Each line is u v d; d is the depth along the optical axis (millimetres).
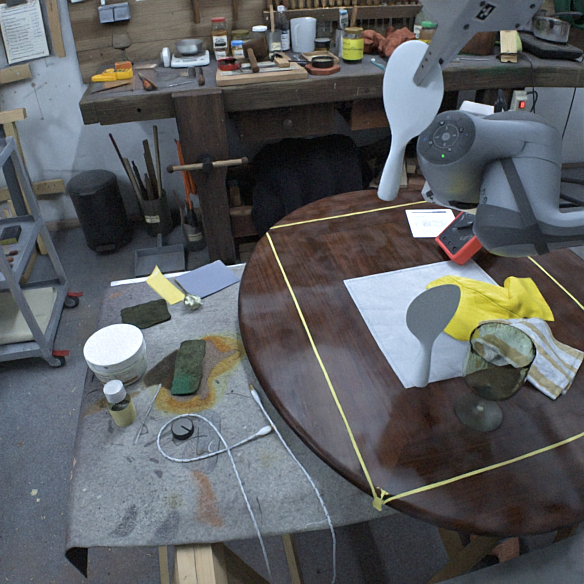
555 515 583
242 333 877
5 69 2099
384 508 673
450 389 759
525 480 630
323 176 2172
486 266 1009
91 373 863
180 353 895
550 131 562
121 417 755
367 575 1249
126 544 624
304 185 2210
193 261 2425
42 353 1781
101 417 785
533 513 590
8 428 1650
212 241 2173
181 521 649
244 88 1839
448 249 1017
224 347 903
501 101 690
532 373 759
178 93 1783
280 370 800
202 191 2010
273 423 767
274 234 1138
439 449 676
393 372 789
